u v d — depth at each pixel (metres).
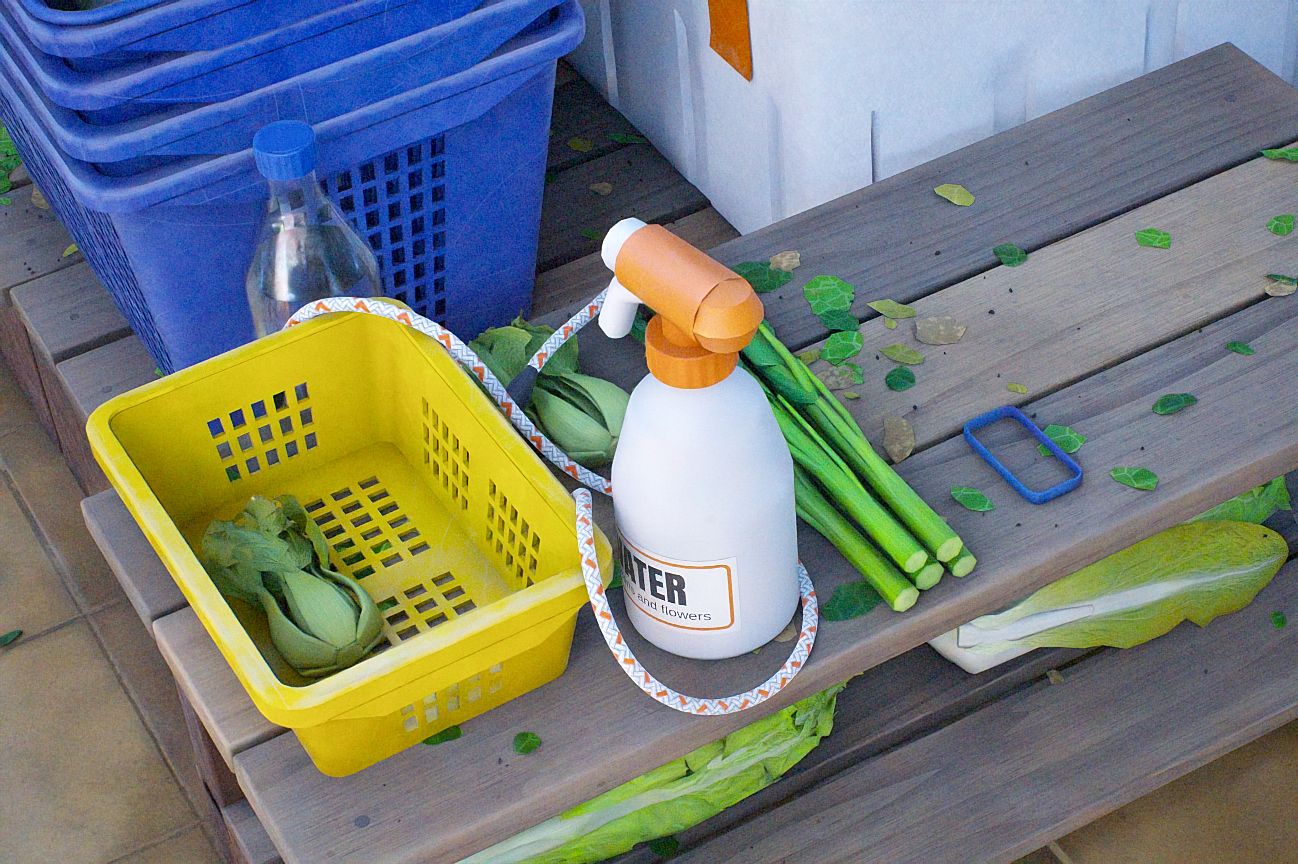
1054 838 1.394
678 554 1.163
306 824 1.155
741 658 1.211
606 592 1.250
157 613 1.265
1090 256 1.414
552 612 1.150
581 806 1.337
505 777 1.167
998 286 1.401
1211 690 1.450
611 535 1.279
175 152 1.369
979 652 1.418
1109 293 1.390
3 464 1.783
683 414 1.135
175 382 1.272
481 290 1.573
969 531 1.262
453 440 1.271
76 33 1.307
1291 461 1.299
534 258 1.584
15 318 1.727
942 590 1.234
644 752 1.178
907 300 1.402
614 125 1.768
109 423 1.255
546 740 1.182
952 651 1.449
